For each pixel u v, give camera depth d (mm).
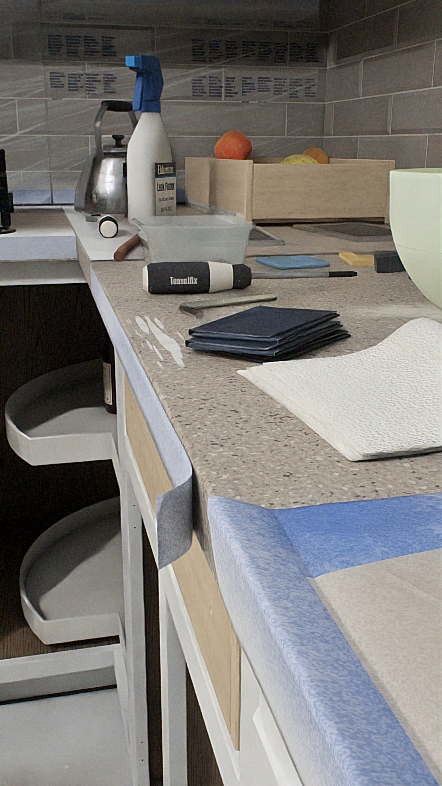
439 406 383
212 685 515
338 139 1767
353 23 1650
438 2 1304
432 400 390
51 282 1224
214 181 1496
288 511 294
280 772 278
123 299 703
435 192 568
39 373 1874
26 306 1818
